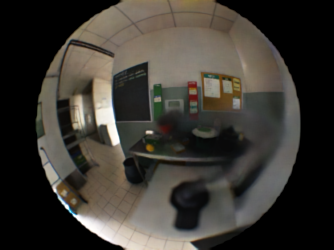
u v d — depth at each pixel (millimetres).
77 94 1911
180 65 751
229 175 94
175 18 290
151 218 137
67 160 345
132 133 1182
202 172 403
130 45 728
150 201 233
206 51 600
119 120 1159
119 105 1076
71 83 827
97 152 1705
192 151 635
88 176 750
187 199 194
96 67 1070
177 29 517
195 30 468
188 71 758
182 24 418
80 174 523
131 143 1256
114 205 453
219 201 173
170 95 893
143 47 727
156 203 224
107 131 2025
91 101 1827
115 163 1425
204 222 89
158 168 479
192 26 432
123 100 1034
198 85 786
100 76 1674
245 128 55
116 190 747
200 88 792
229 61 558
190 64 721
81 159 902
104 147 2068
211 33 423
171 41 636
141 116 1042
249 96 574
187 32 519
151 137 831
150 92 930
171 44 657
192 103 828
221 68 636
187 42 603
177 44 644
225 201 157
